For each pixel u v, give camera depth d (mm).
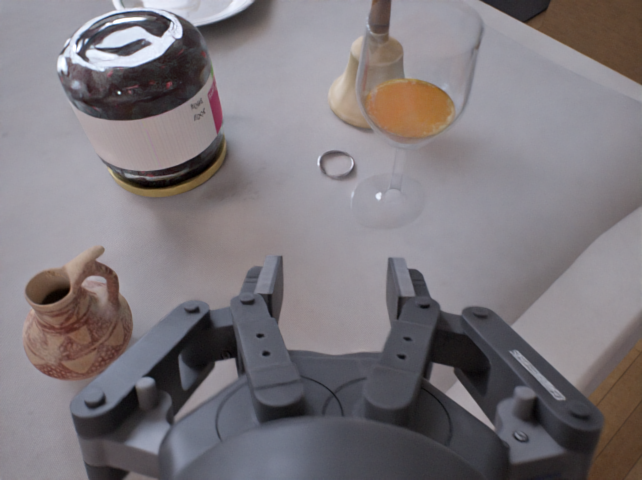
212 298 333
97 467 126
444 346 166
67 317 258
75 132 429
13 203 383
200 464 85
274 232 365
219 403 125
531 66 465
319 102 449
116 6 514
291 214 375
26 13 529
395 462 77
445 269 337
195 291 336
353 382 133
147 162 346
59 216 375
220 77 472
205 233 365
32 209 380
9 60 489
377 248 352
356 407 123
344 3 538
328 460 76
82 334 266
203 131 353
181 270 347
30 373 304
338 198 383
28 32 513
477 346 161
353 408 124
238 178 396
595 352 311
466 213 367
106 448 123
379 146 416
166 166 353
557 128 414
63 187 392
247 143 419
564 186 380
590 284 339
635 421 1000
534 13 1852
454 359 166
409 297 177
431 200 378
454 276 334
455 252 346
